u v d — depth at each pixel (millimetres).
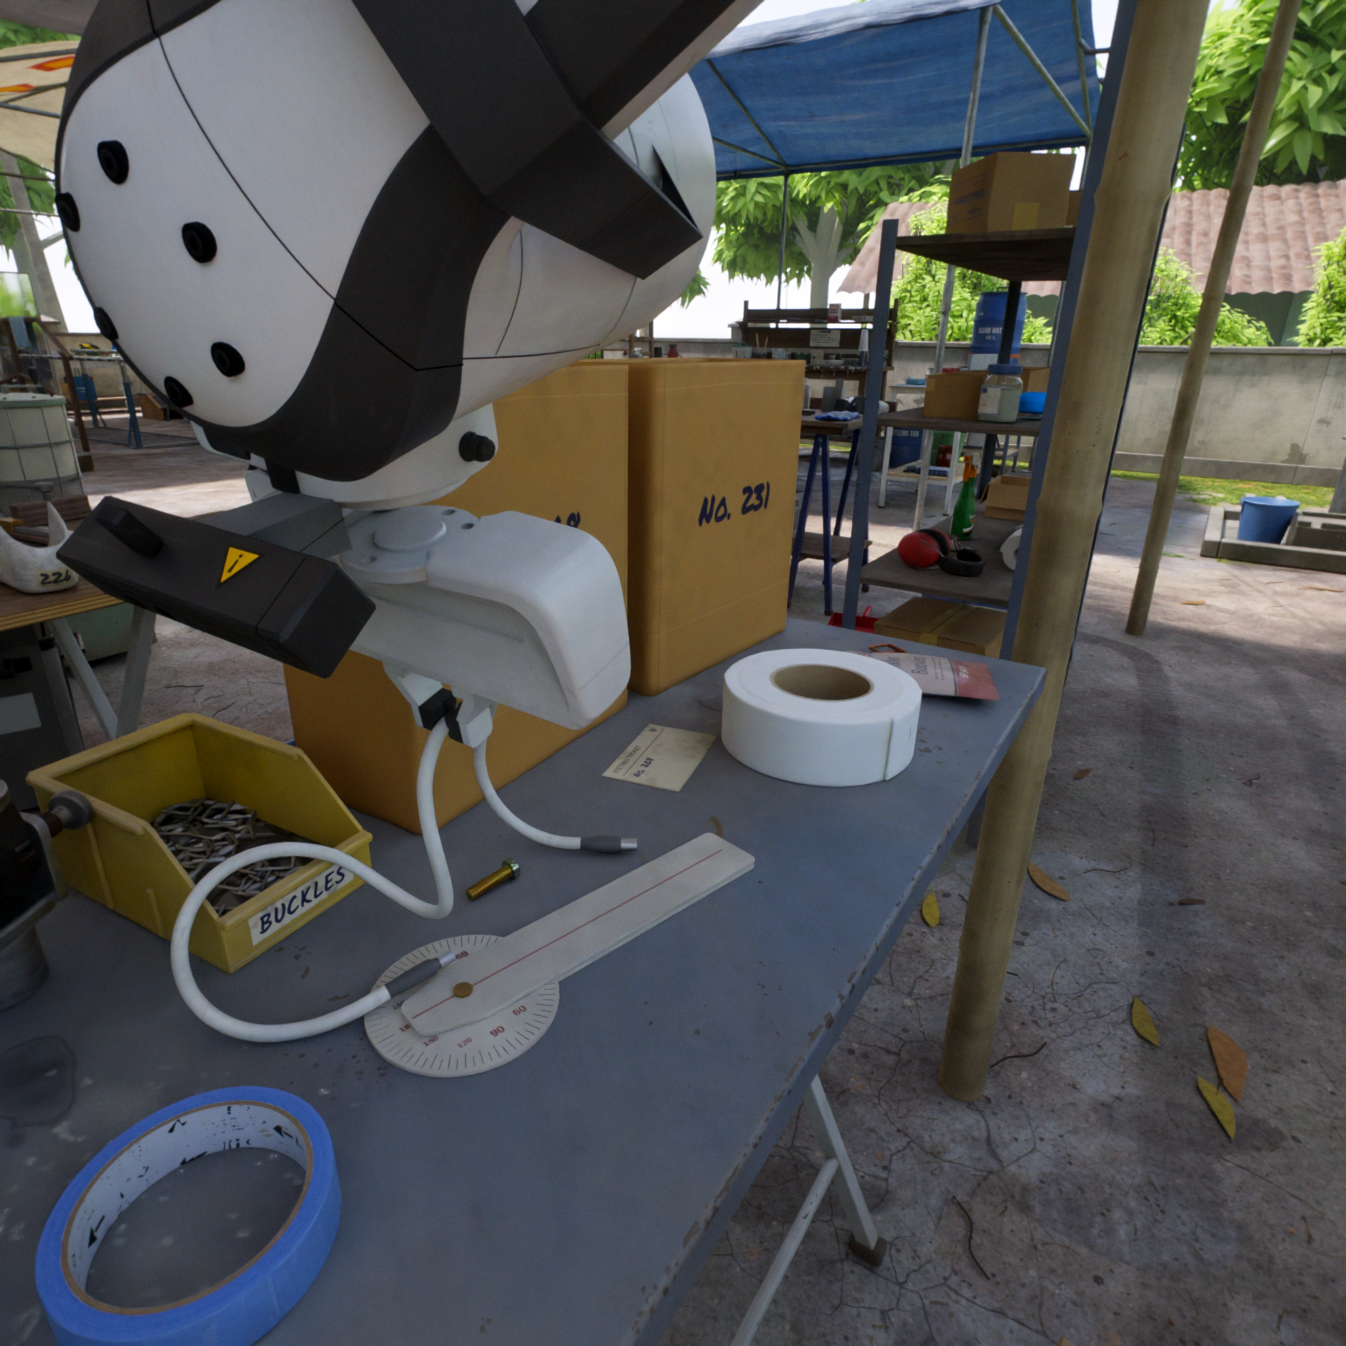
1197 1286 1036
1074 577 970
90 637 2822
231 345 165
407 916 486
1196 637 3324
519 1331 284
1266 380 6906
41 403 2609
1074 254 1472
